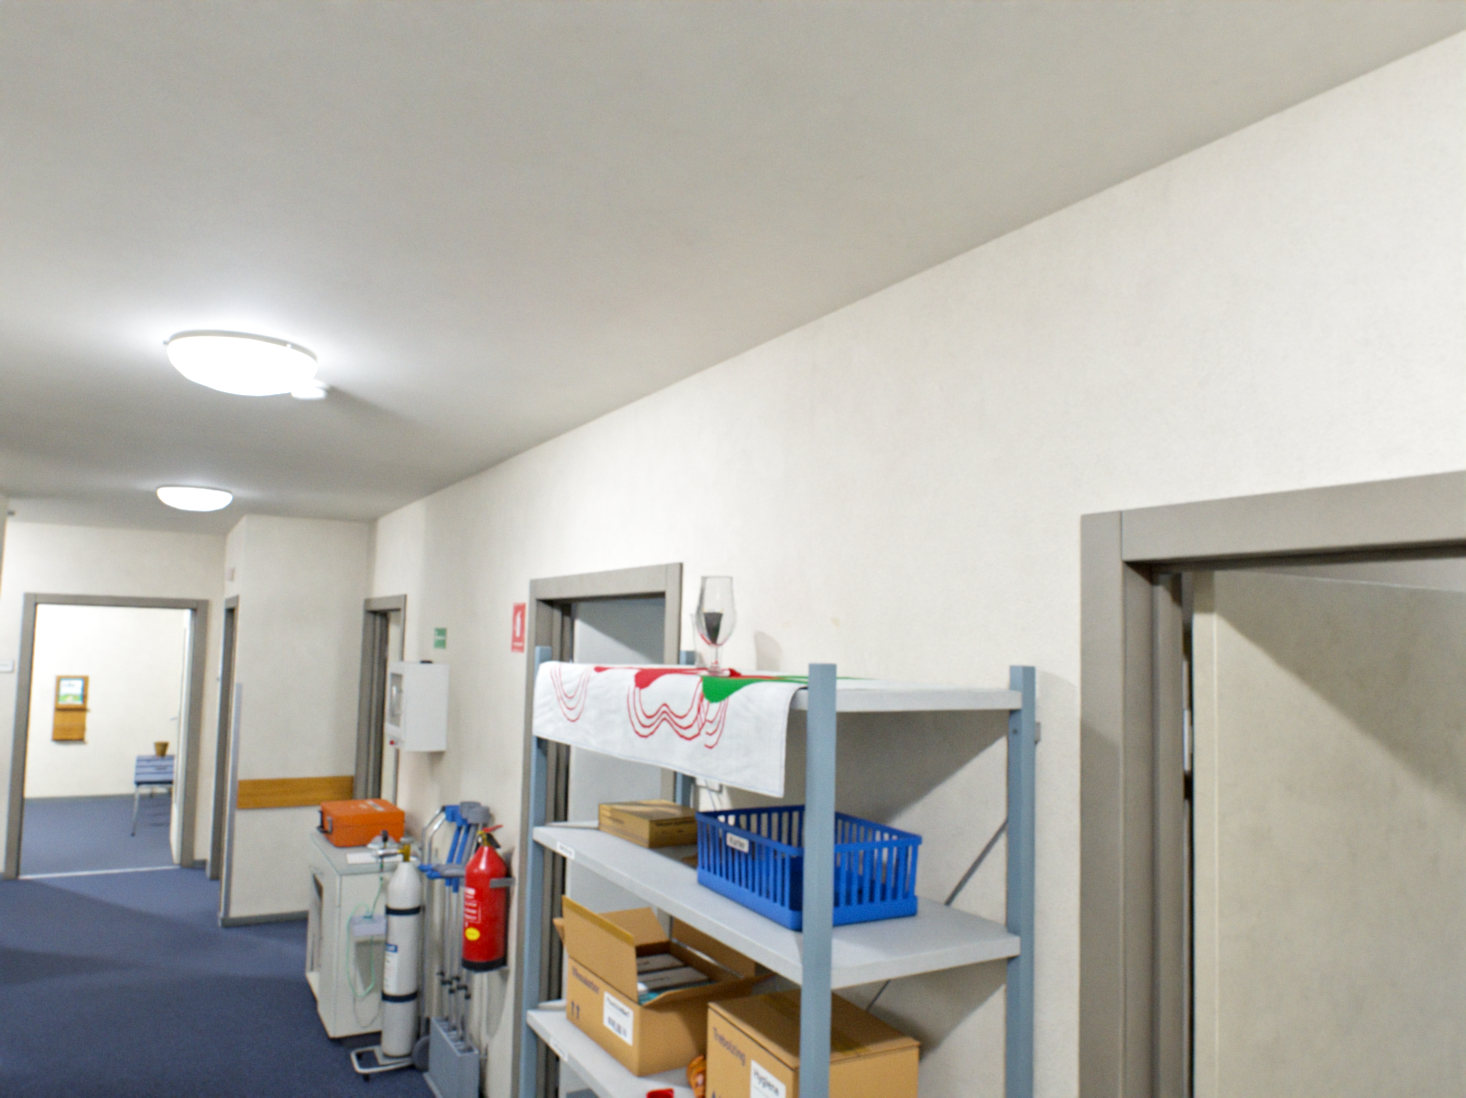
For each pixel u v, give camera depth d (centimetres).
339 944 442.3
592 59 124.8
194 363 246.3
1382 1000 166.9
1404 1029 169.6
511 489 408.6
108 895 680.6
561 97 134.0
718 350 250.8
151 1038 446.6
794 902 173.5
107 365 278.2
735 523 250.4
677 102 134.6
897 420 198.0
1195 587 155.1
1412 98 117.5
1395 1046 168.1
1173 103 131.0
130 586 759.4
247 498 561.1
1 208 172.8
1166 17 112.9
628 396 301.2
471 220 175.0
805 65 125.0
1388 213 119.3
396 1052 423.3
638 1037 200.0
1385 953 168.0
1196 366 141.1
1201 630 153.7
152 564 767.5
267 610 641.1
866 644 202.1
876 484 202.5
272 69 128.3
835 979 139.5
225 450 409.4
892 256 186.7
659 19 116.3
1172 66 122.6
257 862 629.5
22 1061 416.9
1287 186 130.7
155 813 983.9
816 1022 137.3
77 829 894.4
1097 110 133.4
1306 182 128.5
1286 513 127.2
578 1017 223.8
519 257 191.8
